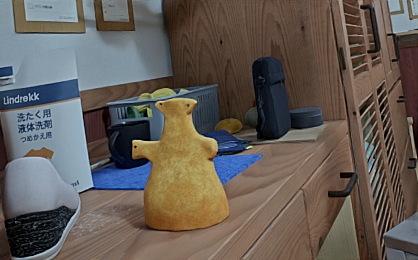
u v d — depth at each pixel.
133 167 0.862
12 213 0.454
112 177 0.808
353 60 1.244
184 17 1.344
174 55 1.358
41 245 0.464
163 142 0.541
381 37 2.067
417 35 3.101
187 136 0.534
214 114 1.221
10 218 0.456
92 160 1.001
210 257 0.430
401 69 3.137
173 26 1.361
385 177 1.445
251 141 0.967
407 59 3.121
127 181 0.762
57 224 0.487
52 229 0.476
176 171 0.521
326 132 0.986
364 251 1.102
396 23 3.164
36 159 0.477
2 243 0.547
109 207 0.638
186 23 1.341
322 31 1.157
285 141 0.933
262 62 0.961
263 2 1.231
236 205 0.572
